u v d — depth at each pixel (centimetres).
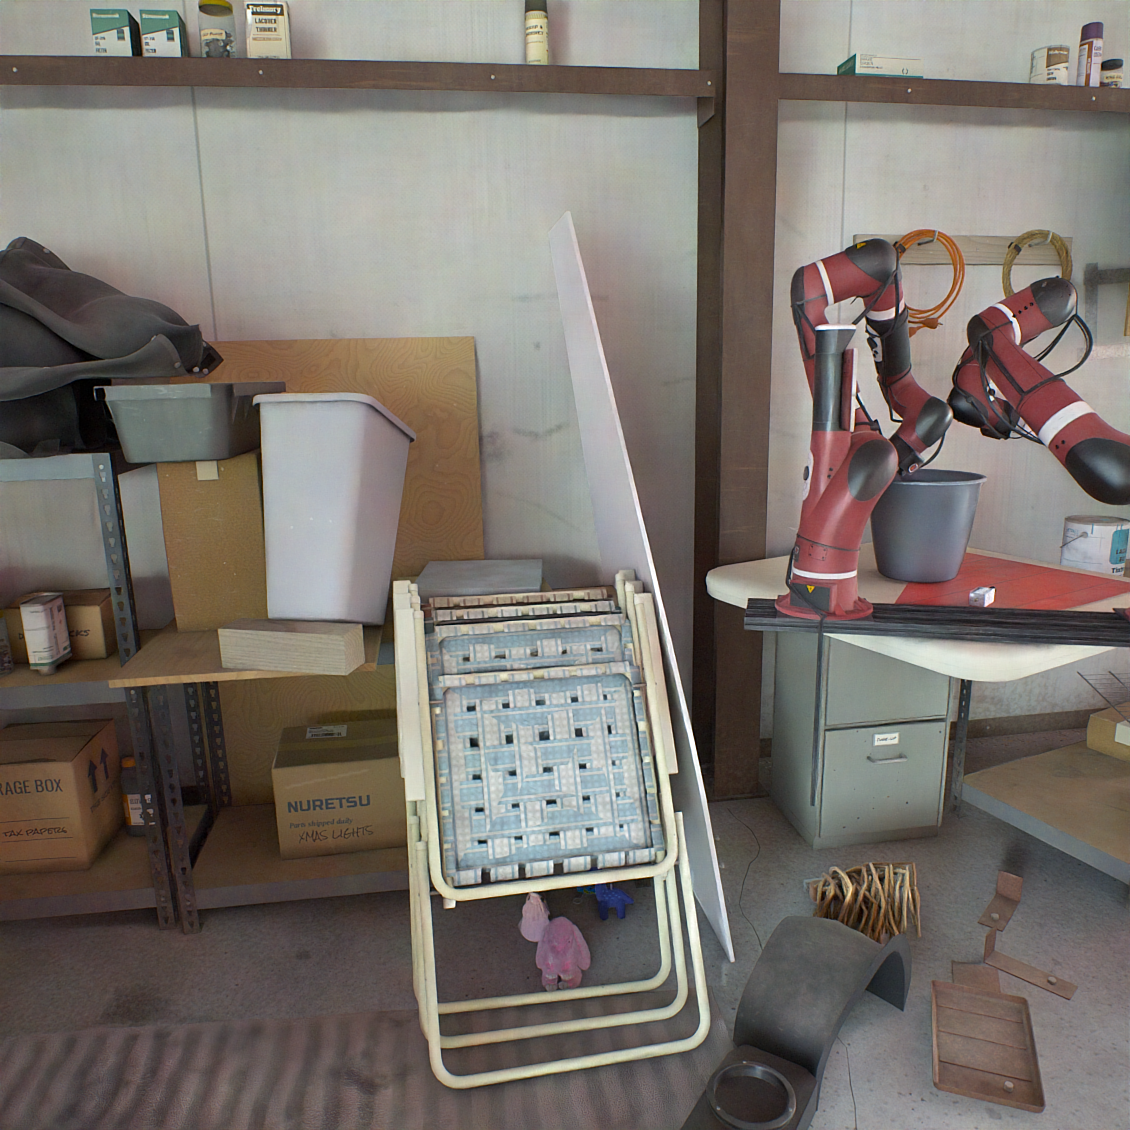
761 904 228.7
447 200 260.3
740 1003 181.0
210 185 249.7
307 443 194.4
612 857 186.4
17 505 259.5
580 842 187.8
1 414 188.9
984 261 285.5
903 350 208.5
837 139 273.9
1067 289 181.3
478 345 270.1
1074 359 300.9
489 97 256.2
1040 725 330.8
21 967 208.6
